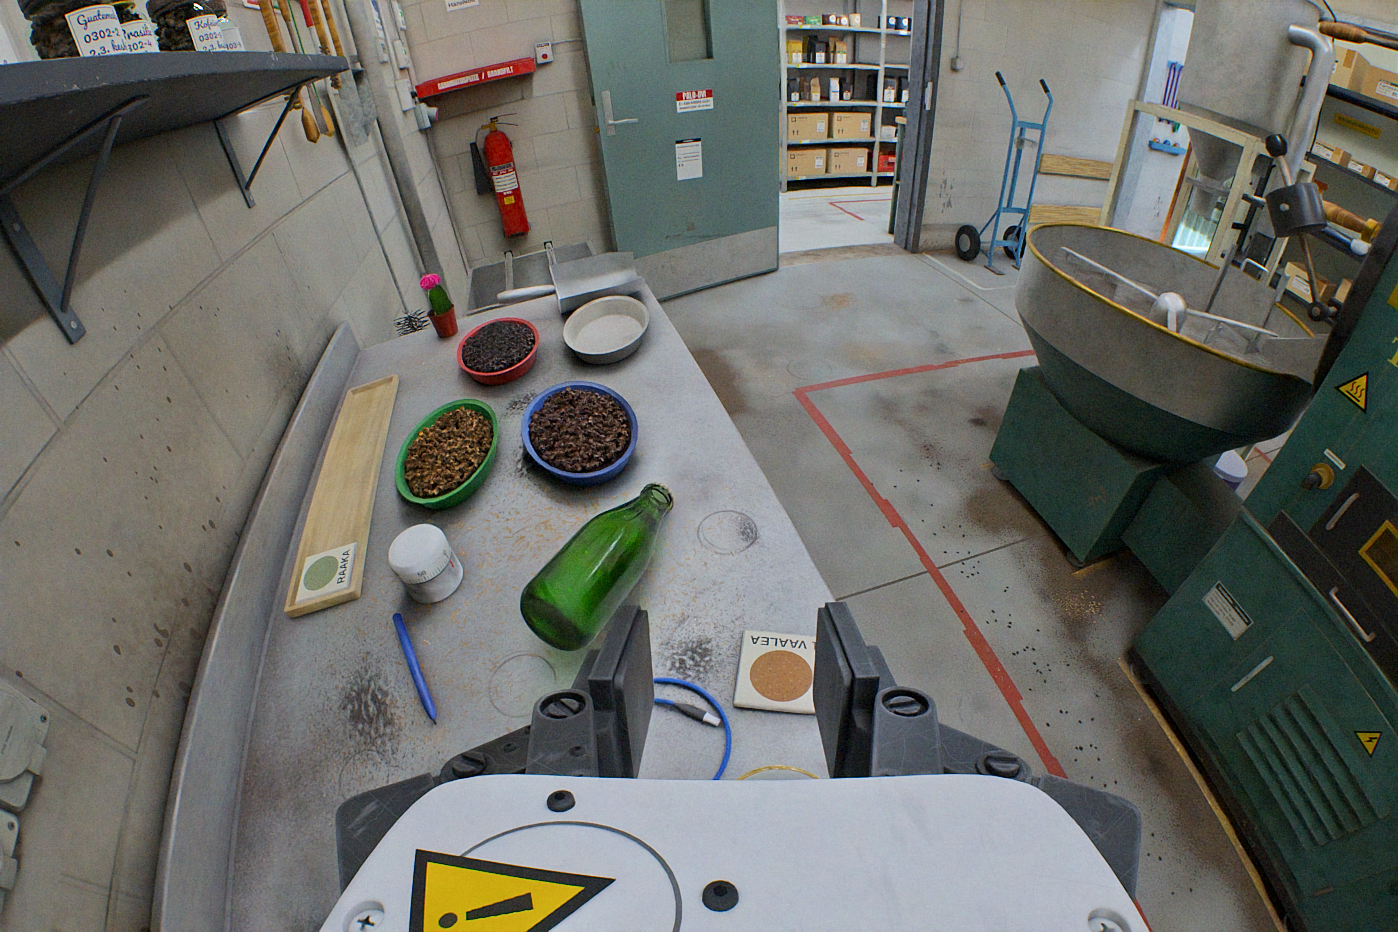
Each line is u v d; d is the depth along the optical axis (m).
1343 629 0.654
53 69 0.120
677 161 2.446
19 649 0.231
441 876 0.056
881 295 2.899
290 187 0.754
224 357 0.550
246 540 0.523
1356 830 0.601
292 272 0.754
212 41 0.314
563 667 0.472
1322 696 0.706
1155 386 0.987
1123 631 1.384
